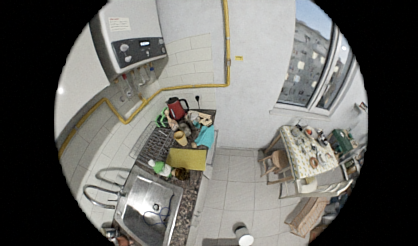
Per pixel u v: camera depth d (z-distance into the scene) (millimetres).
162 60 578
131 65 251
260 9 208
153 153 576
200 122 704
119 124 403
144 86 594
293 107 715
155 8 188
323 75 345
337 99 356
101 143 259
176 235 185
